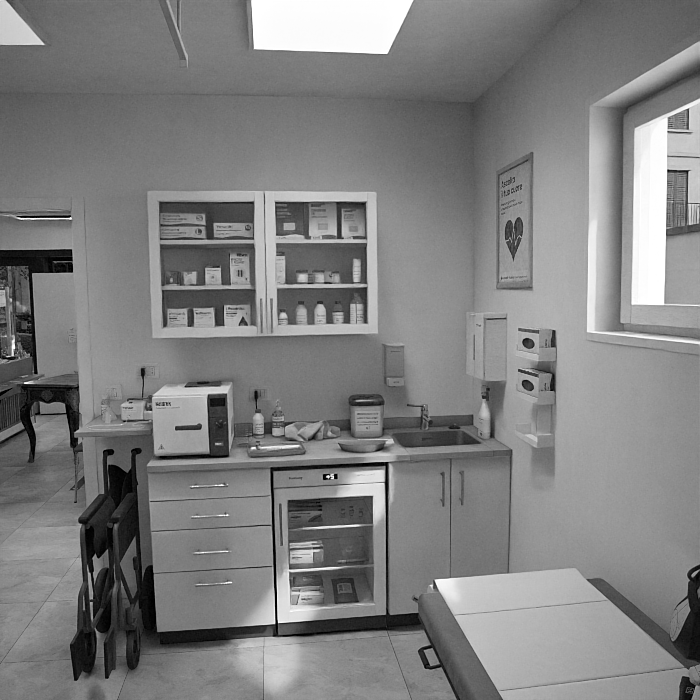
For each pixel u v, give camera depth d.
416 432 3.394
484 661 1.576
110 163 3.183
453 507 2.987
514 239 2.889
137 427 2.959
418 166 3.399
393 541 2.962
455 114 3.400
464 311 3.508
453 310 3.499
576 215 2.304
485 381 3.348
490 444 3.085
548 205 2.534
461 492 2.943
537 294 2.666
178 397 2.835
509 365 3.004
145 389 3.311
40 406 8.932
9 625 3.086
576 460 2.353
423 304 3.473
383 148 3.365
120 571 2.857
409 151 3.385
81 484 5.529
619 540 2.061
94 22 2.325
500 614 1.814
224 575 2.867
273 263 3.024
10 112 3.093
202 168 3.247
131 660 2.649
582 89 2.223
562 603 1.870
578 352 2.320
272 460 2.835
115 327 3.261
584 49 2.195
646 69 1.829
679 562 1.746
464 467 2.976
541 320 2.634
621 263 2.241
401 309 3.458
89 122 3.150
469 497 2.994
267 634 2.993
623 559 2.038
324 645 2.916
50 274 8.787
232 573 2.871
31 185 3.140
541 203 2.599
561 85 2.382
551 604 1.866
